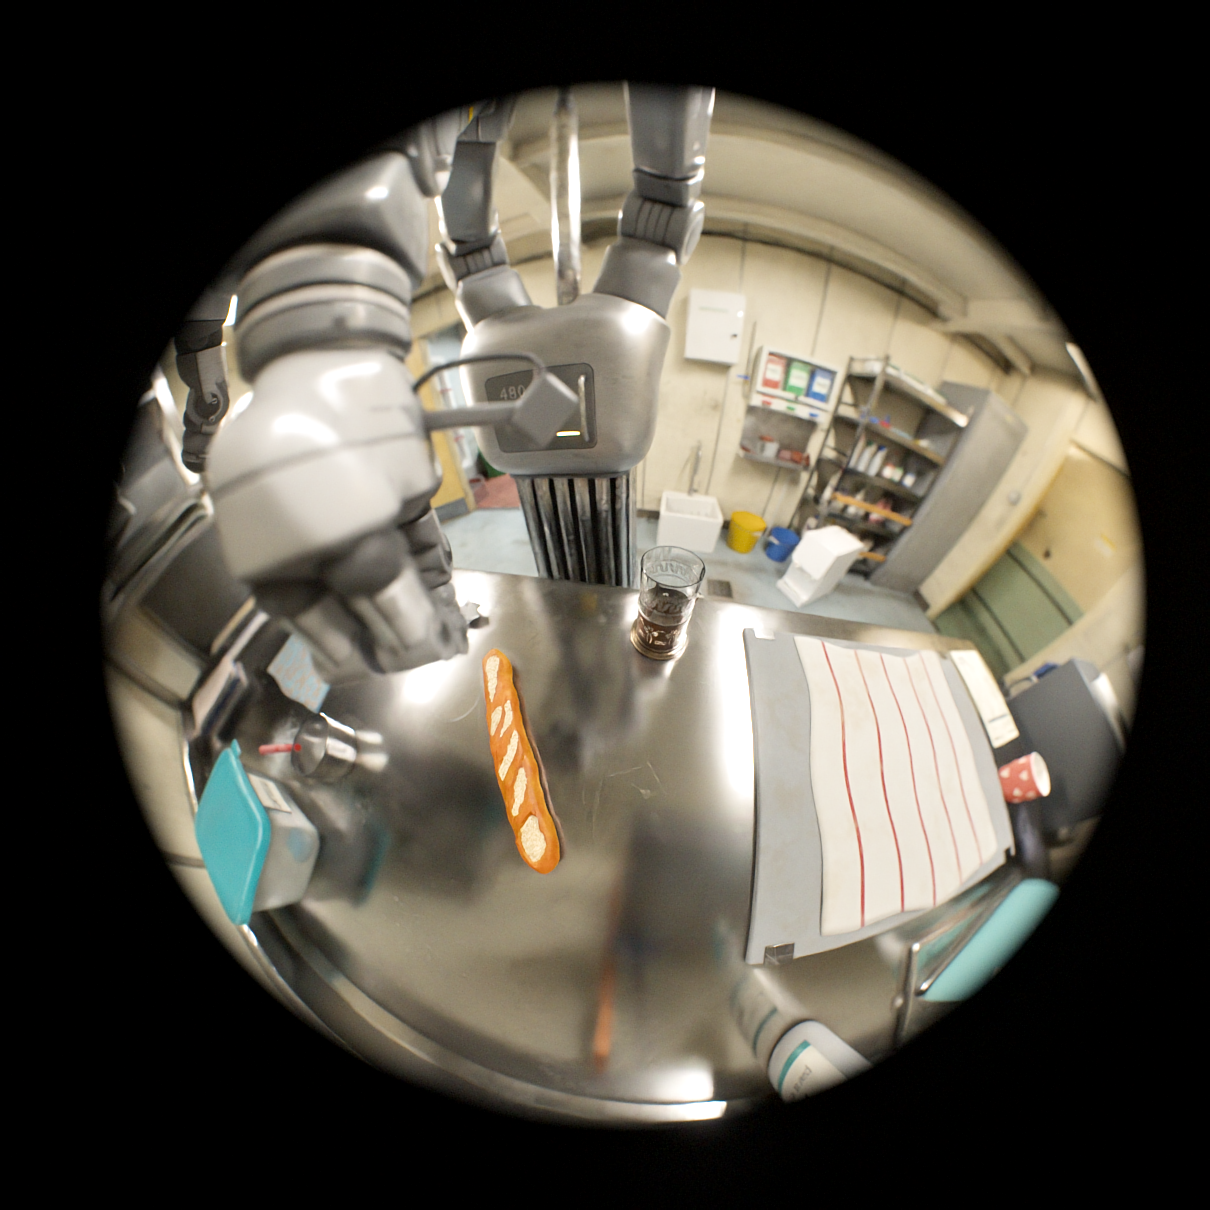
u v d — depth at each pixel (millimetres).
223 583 339
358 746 197
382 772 184
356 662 57
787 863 136
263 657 251
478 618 343
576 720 249
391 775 184
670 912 124
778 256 582
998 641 1040
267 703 194
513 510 2551
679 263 191
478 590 384
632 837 172
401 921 86
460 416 62
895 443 1190
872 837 130
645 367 269
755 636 312
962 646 278
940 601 1333
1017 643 815
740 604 363
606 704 262
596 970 87
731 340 1028
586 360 249
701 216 117
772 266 647
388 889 104
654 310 237
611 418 312
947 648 280
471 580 402
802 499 1814
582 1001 65
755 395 1267
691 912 123
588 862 156
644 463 1951
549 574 638
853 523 1466
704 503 1990
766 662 284
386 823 149
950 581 1231
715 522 1740
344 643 54
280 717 187
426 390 1485
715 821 178
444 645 76
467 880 131
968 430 612
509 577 405
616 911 126
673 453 1839
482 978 68
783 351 978
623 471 426
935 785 140
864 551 1589
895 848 113
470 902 118
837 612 1534
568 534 532
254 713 173
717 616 347
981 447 600
